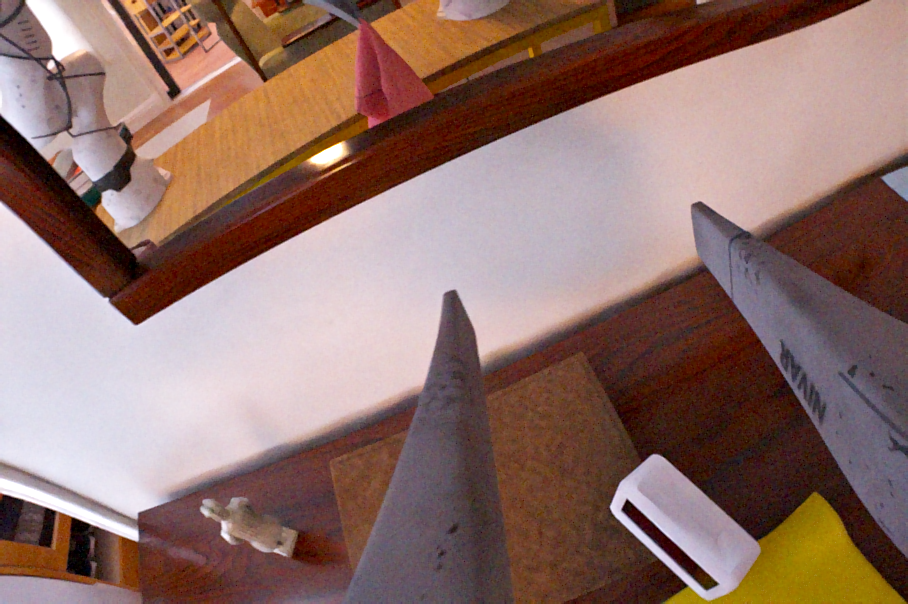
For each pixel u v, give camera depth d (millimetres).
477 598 70
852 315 77
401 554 80
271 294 403
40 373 379
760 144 429
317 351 470
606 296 537
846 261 455
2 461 455
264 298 404
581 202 425
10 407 397
